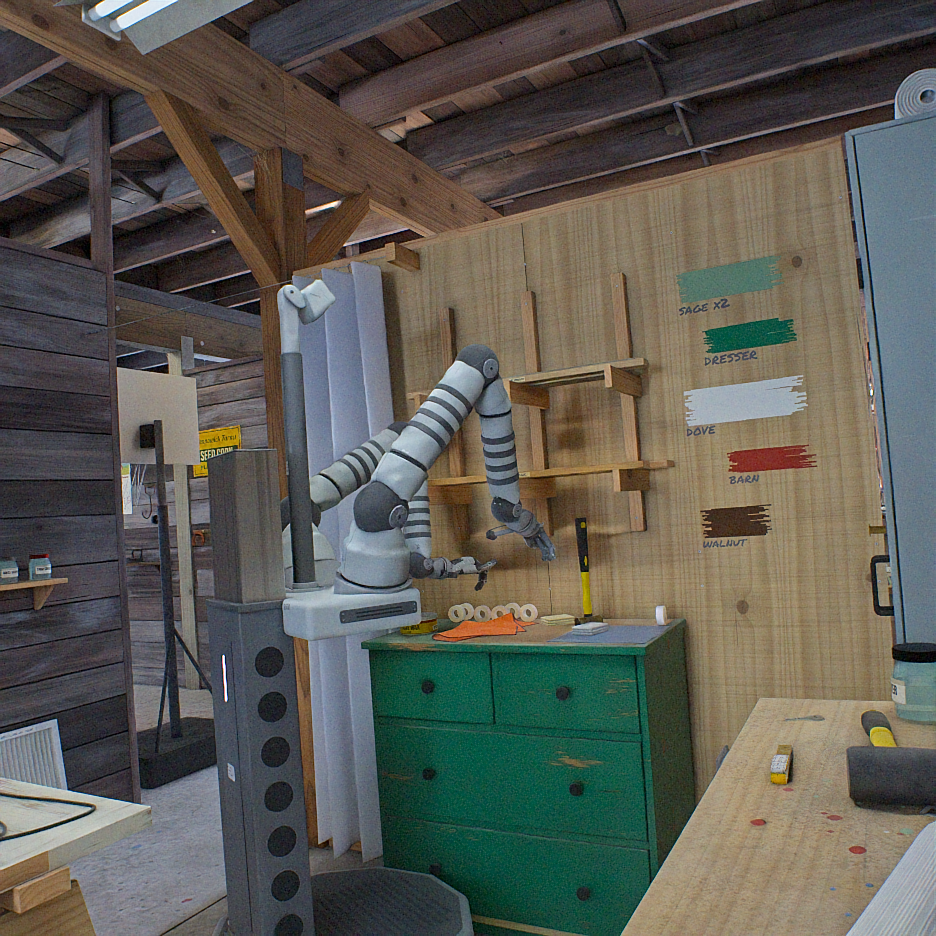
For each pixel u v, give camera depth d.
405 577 1.755
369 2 2.935
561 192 5.174
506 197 4.698
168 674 4.092
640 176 4.927
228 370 5.918
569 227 2.526
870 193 1.272
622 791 1.962
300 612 1.633
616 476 2.136
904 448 1.246
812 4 3.325
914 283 1.241
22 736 3.016
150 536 6.290
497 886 2.118
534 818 2.071
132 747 3.477
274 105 3.096
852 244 2.139
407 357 2.803
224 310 6.592
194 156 2.732
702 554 2.321
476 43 3.410
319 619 1.614
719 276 2.306
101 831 1.299
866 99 3.780
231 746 1.739
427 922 1.833
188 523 6.066
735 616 2.274
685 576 2.343
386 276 2.849
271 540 1.738
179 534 6.111
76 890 1.265
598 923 1.984
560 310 2.537
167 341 6.027
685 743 2.244
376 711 2.313
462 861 2.168
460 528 2.653
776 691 2.218
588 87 3.810
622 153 4.357
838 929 0.592
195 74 2.726
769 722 1.153
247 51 2.977
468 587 2.679
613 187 5.009
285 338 1.892
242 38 3.299
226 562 1.777
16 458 3.122
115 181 4.566
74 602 3.377
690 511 2.339
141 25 1.882
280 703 1.702
